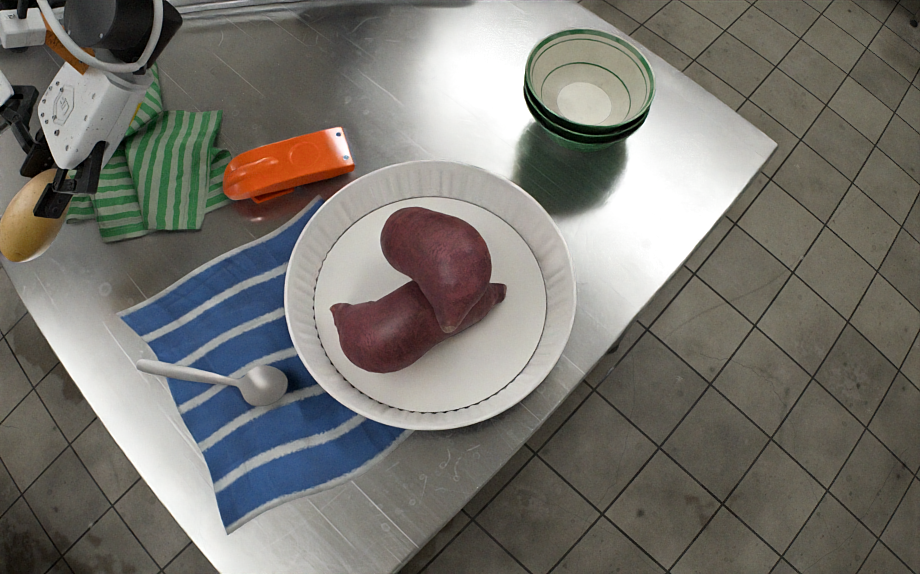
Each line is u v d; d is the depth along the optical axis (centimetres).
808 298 154.7
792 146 172.2
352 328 61.2
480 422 63.6
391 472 61.9
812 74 182.9
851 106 178.4
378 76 79.9
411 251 57.0
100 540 135.2
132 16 44.9
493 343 66.2
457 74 79.7
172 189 73.3
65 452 143.1
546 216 67.7
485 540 135.6
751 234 161.7
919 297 154.0
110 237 71.6
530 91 70.2
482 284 55.5
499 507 138.2
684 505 137.0
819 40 188.9
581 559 133.4
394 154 75.3
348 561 58.7
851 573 128.3
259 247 70.9
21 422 145.8
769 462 139.7
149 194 72.2
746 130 76.2
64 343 67.3
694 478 139.2
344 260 69.7
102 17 43.0
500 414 63.8
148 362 66.1
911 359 147.5
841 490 136.1
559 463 141.5
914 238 160.8
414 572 133.2
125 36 45.7
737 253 159.7
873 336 150.3
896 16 195.7
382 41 82.1
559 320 64.9
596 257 69.9
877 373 146.5
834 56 186.3
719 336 151.6
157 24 46.7
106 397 64.9
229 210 73.1
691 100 77.9
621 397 146.7
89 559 133.3
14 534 134.8
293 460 62.3
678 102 77.8
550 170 74.1
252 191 69.9
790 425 142.7
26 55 85.2
